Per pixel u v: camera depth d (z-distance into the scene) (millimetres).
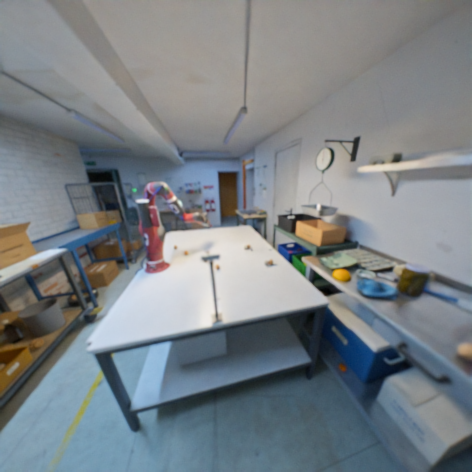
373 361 958
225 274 1296
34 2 521
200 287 1143
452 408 770
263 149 3310
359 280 949
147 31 865
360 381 1044
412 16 827
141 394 987
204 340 1109
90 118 1937
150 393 990
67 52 717
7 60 1031
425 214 992
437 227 946
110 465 875
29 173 2022
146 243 1301
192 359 1143
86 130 2341
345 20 837
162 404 961
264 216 3401
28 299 1869
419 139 983
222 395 1150
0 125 1779
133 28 846
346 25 864
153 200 1477
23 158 1972
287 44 973
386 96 1126
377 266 1087
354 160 1401
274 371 1093
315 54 1057
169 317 892
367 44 990
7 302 1672
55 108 1669
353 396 977
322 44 981
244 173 4767
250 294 1056
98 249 2948
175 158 3703
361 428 979
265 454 896
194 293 1082
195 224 5087
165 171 4917
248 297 1029
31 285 1769
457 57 813
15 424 1039
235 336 1341
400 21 851
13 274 1136
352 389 1006
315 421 1013
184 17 798
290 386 1189
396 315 726
